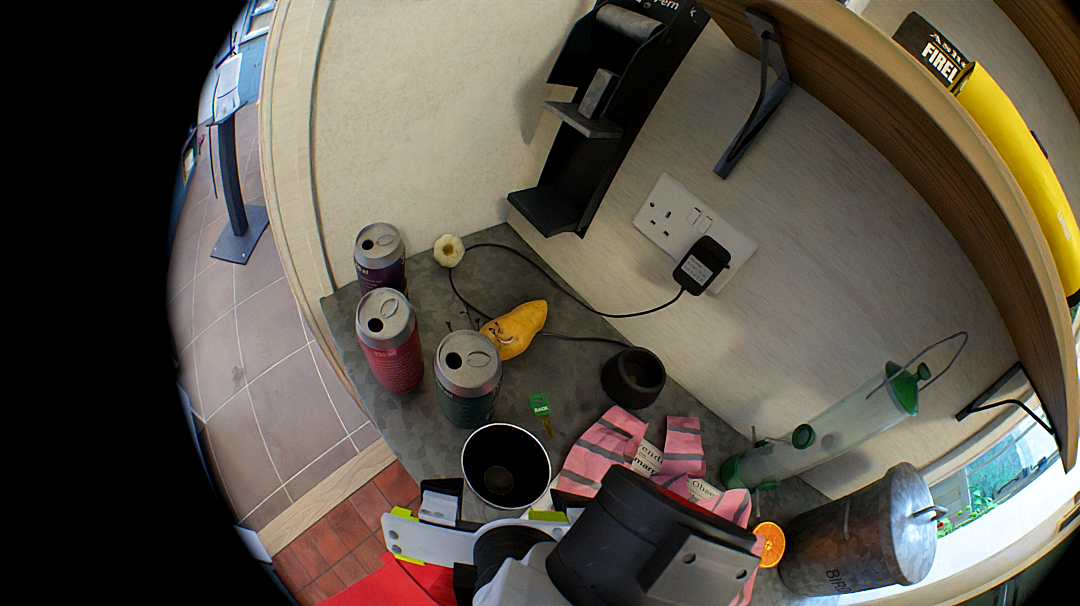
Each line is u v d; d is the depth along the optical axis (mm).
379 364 191
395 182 276
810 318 354
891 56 87
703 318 424
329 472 435
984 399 243
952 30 141
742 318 397
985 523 360
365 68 146
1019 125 64
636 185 397
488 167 410
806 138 285
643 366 439
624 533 63
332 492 393
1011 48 93
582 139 402
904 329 297
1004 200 79
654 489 78
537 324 371
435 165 319
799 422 412
